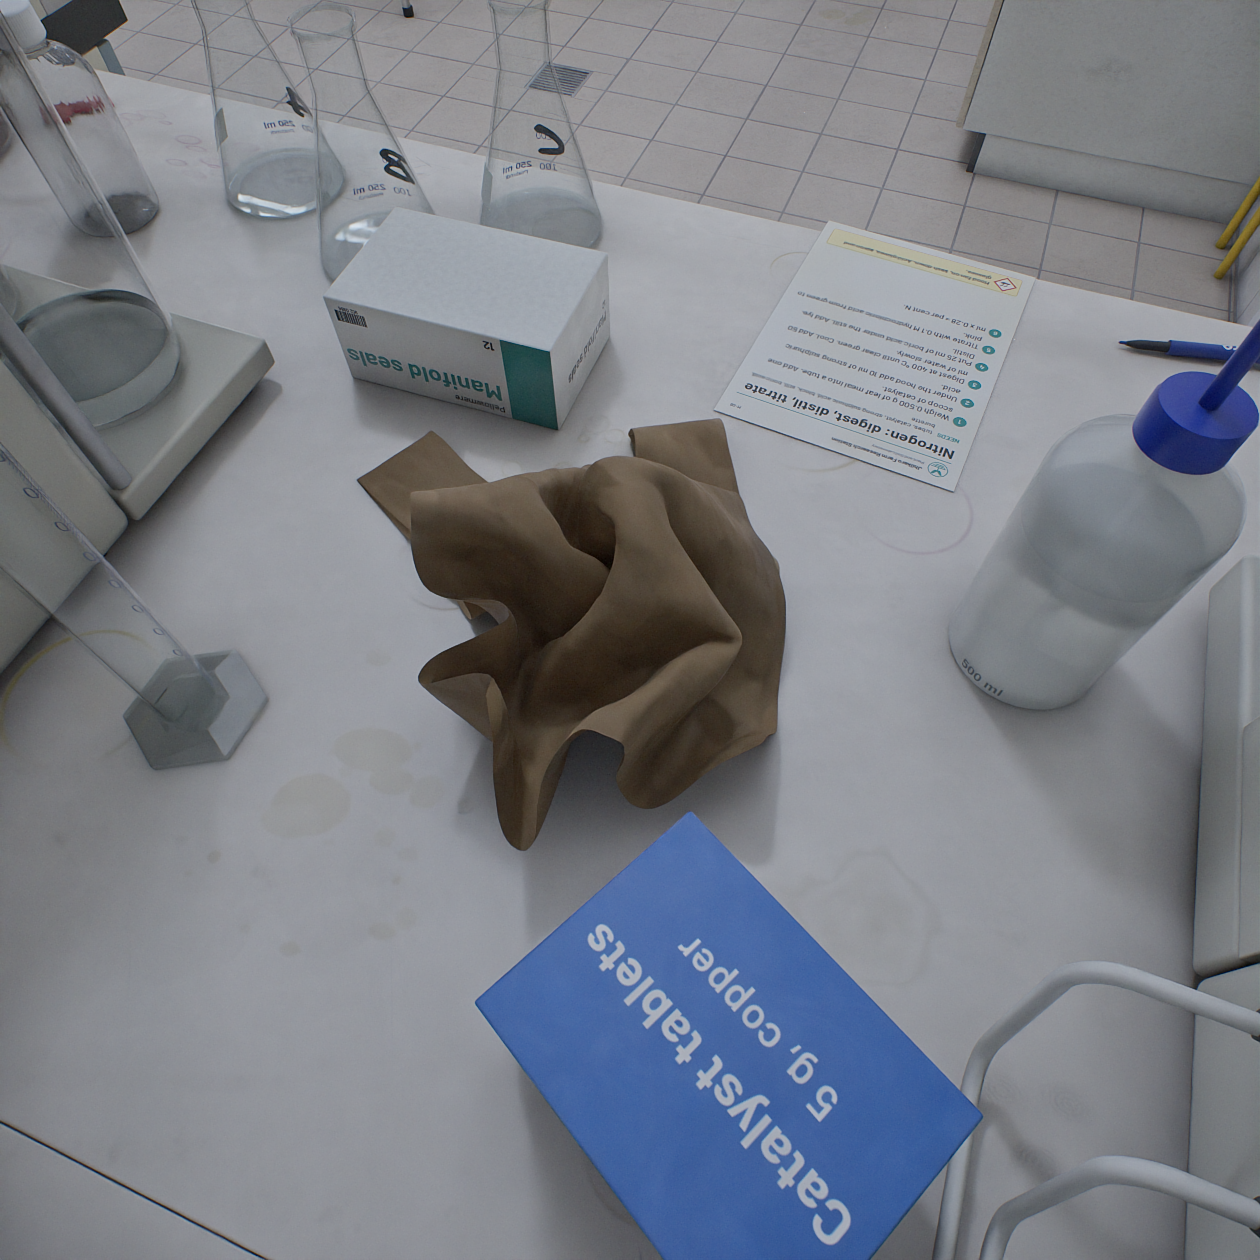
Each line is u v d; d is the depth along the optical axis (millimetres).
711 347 548
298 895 370
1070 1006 346
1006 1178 316
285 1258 305
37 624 422
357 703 418
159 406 481
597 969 259
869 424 511
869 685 422
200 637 438
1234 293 1948
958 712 414
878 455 498
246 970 355
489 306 477
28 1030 343
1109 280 1975
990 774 398
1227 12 1764
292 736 409
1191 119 1934
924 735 408
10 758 404
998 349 544
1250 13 1752
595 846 381
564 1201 313
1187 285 1965
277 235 609
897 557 462
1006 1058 337
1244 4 1744
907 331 553
